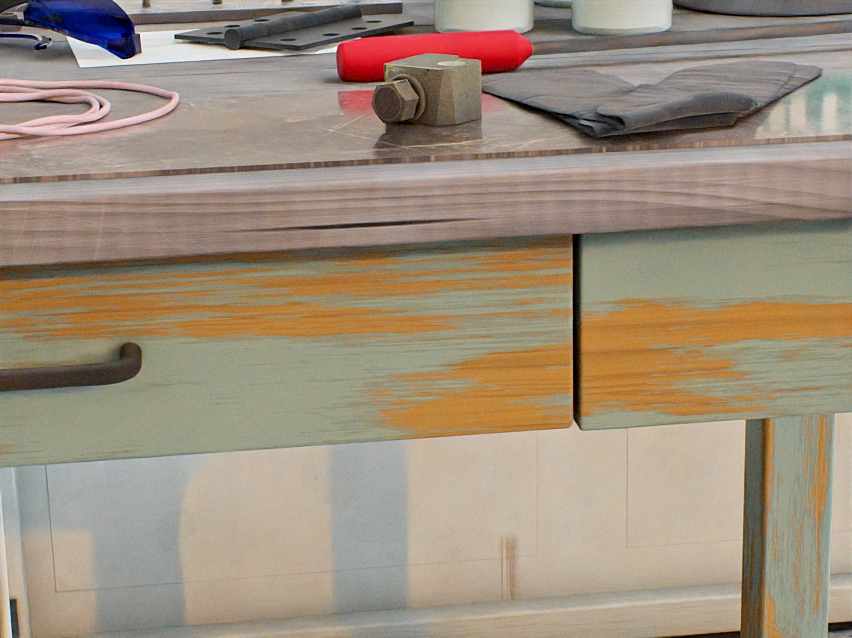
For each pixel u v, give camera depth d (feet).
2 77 3.827
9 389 2.952
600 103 3.273
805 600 5.105
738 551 7.425
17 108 3.465
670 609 7.319
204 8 4.480
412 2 4.694
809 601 5.107
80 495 7.007
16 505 6.870
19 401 3.074
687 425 7.252
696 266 3.169
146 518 7.064
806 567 5.079
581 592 7.383
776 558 5.060
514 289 3.134
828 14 4.341
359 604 7.273
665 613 7.321
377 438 3.172
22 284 3.024
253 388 3.120
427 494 7.187
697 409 3.237
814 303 3.214
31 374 2.951
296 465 7.087
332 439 3.162
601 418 3.219
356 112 3.360
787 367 3.239
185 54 4.026
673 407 3.231
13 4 4.112
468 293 3.126
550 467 7.227
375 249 3.085
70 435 3.100
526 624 7.256
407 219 2.932
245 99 3.498
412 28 4.305
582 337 3.176
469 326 3.141
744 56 3.863
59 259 2.877
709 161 2.977
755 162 2.982
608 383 3.204
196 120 3.325
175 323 3.074
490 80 3.555
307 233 2.917
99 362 3.074
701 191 2.982
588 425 3.219
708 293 3.184
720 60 3.825
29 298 3.031
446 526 7.231
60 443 3.102
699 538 7.385
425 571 7.273
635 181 2.964
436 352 3.145
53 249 2.872
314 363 3.123
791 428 4.965
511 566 7.314
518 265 3.124
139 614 7.165
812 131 3.124
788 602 5.100
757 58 3.837
